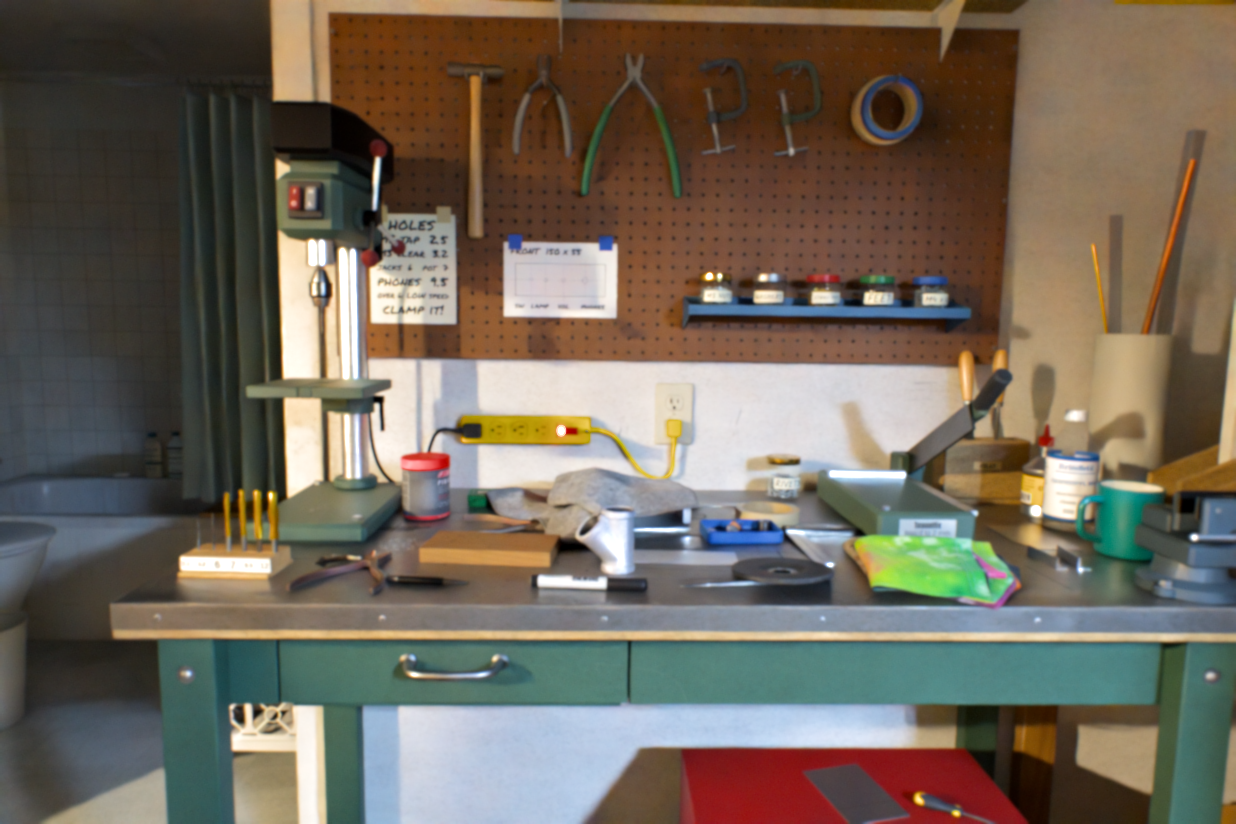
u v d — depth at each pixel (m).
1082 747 1.631
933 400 1.540
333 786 1.535
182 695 0.947
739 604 0.925
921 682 1.010
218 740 0.957
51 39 3.020
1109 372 1.388
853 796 1.296
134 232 3.506
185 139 2.808
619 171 1.451
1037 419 1.550
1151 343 1.349
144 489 3.563
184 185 2.817
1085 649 1.011
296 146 1.113
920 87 1.448
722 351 1.494
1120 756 1.636
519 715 1.591
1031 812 1.589
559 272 1.468
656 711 1.598
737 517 1.305
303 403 1.497
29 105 3.439
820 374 1.528
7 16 2.787
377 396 1.366
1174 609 0.934
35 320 3.538
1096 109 1.484
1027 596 0.966
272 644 0.982
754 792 1.306
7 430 3.485
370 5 1.429
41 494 3.484
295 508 1.226
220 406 2.939
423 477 1.264
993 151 1.465
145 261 3.522
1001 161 1.467
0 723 2.307
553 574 1.022
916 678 1.009
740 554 1.120
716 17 1.448
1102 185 1.501
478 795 1.608
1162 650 1.014
